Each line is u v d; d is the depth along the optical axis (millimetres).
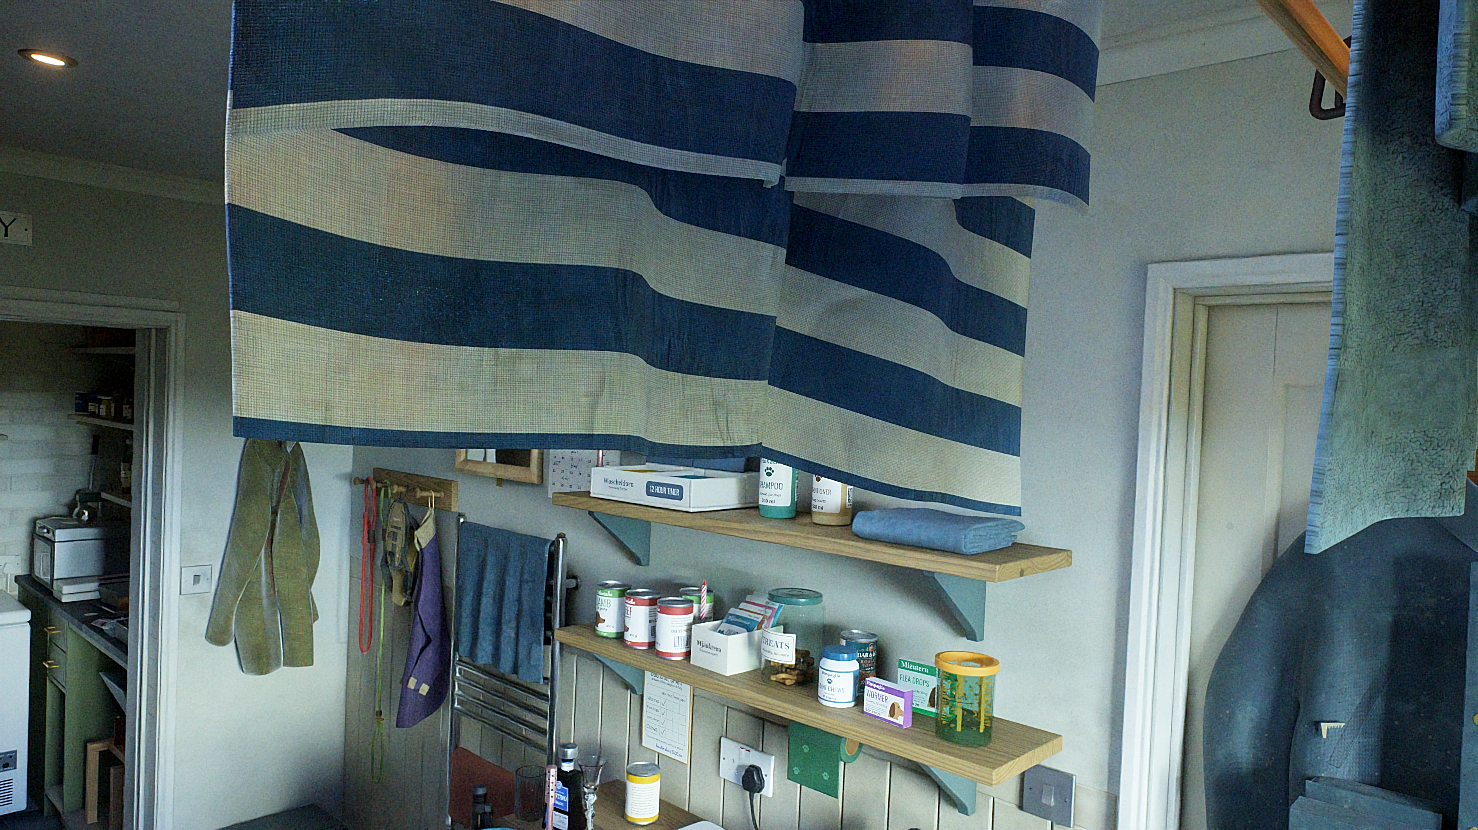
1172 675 1515
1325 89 1326
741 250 334
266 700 3133
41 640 4021
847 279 401
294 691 3197
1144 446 1468
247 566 2940
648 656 1937
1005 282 470
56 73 1903
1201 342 1503
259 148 225
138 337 3059
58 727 3979
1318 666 1334
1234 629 1467
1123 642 1507
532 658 2379
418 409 253
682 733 2171
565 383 266
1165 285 1455
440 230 255
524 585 2411
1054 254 1590
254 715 3108
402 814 3046
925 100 340
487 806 2000
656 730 2230
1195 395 1501
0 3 1548
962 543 1443
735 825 2068
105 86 1977
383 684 3138
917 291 402
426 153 253
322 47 193
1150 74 1481
